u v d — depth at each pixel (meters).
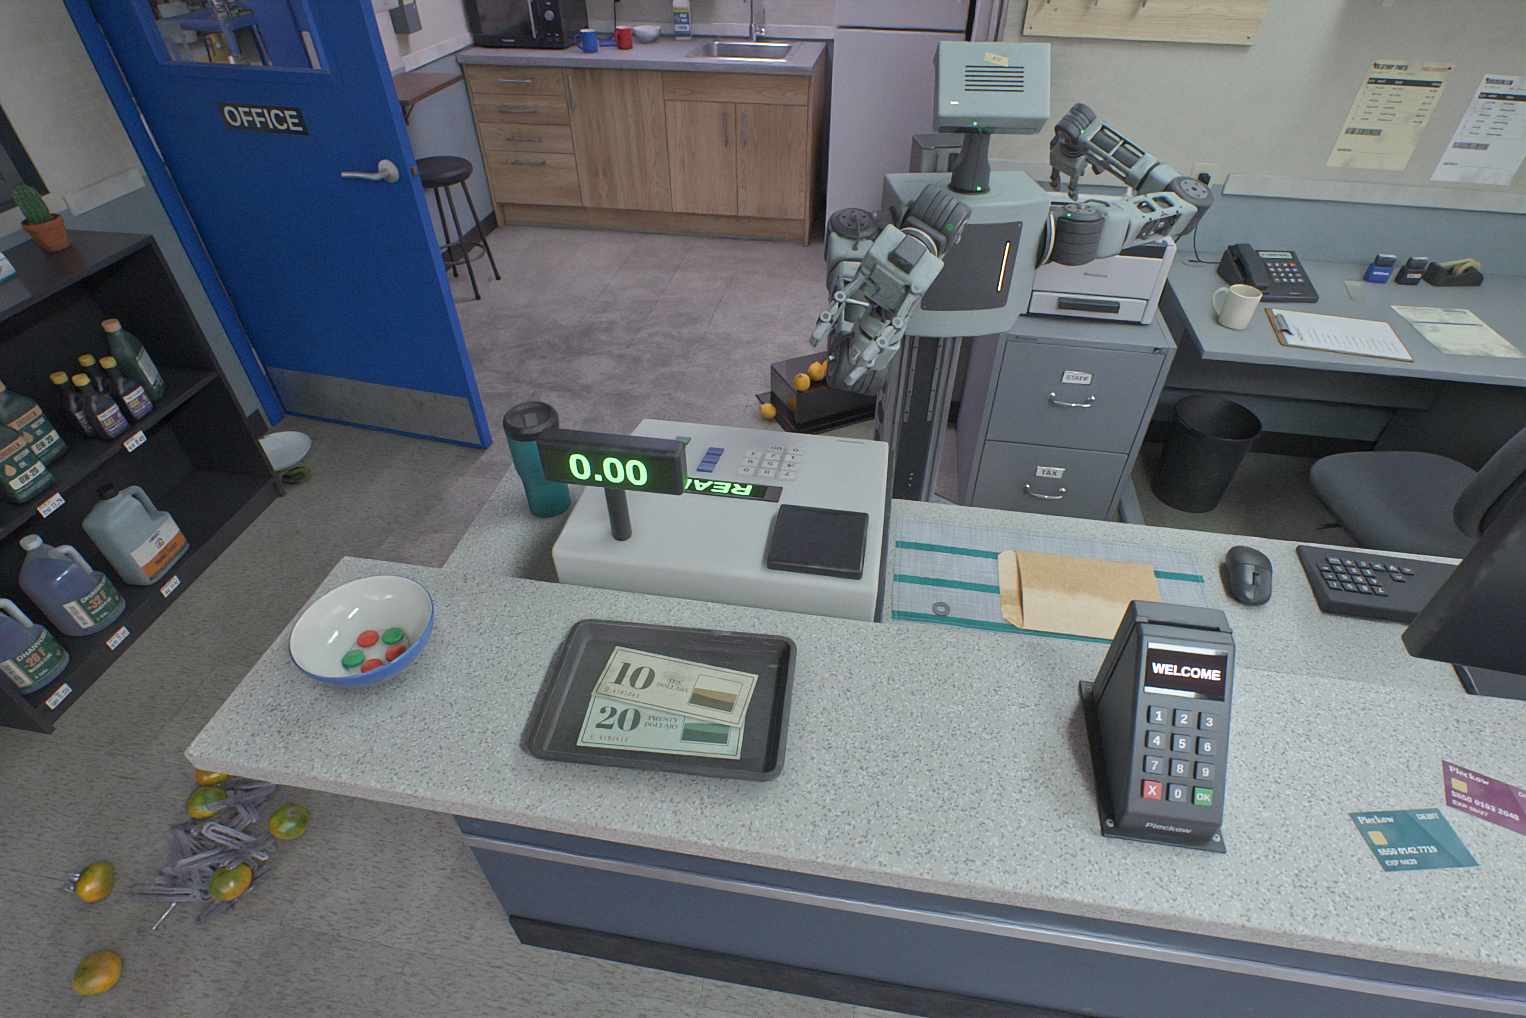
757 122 3.973
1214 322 2.117
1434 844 0.670
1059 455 2.351
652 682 0.795
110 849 1.757
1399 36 2.042
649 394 3.206
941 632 0.854
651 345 3.513
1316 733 0.756
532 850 1.307
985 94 1.299
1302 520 2.629
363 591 0.840
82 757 1.934
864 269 1.007
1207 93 2.200
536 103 4.083
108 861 1.736
